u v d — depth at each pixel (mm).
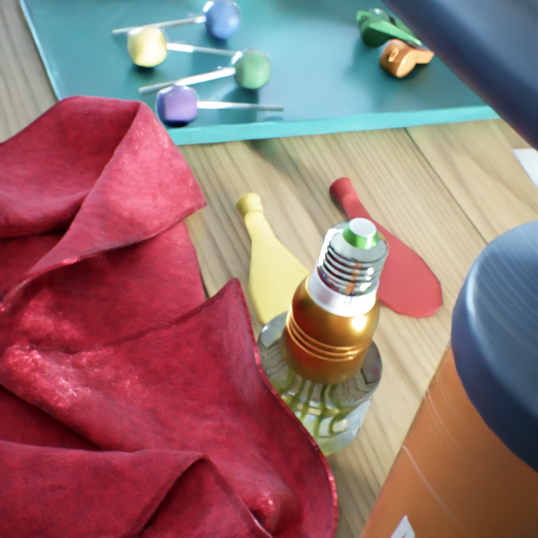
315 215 582
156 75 648
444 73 717
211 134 600
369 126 645
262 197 585
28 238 504
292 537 421
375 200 602
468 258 579
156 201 527
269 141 625
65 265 498
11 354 438
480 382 198
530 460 193
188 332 476
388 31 714
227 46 690
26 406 445
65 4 688
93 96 619
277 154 617
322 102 662
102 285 497
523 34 208
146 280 499
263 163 608
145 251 511
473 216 609
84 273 500
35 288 477
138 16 695
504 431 195
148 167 535
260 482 419
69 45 654
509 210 619
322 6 754
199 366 468
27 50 646
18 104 604
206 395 460
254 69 637
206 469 420
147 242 515
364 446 467
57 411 430
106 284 498
